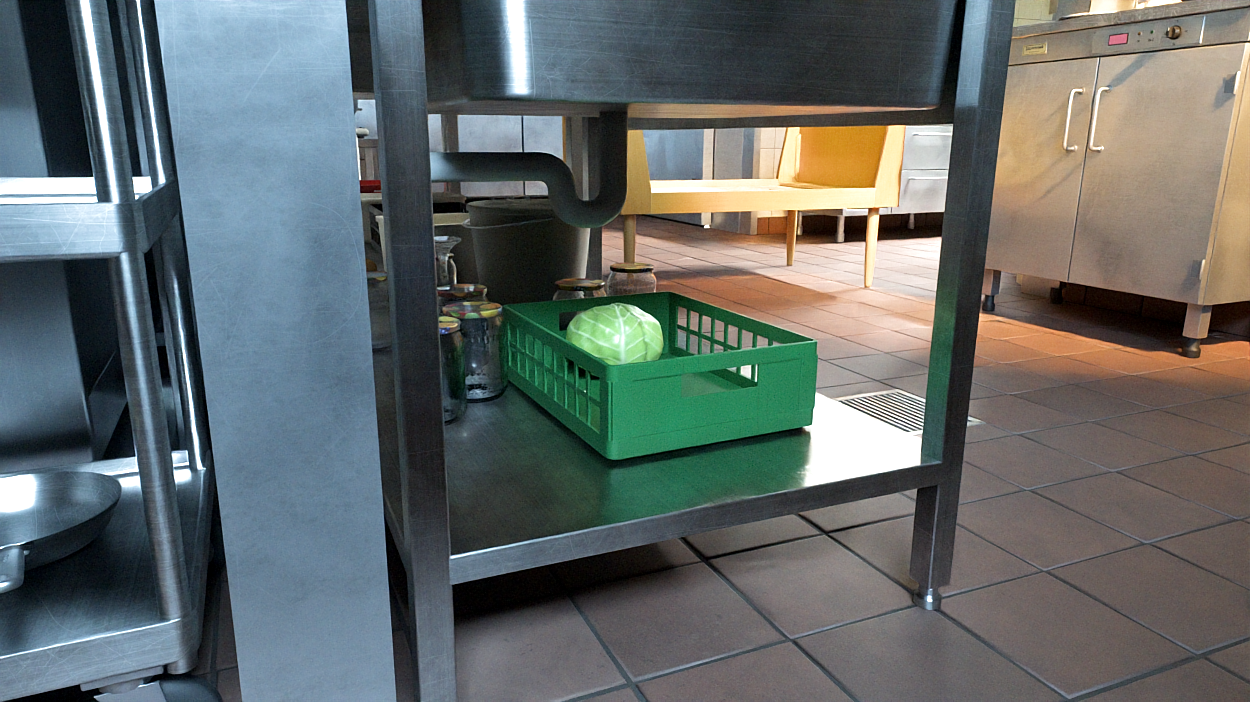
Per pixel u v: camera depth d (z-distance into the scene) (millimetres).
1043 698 888
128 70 1026
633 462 987
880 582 1114
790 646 973
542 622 1019
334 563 708
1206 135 2115
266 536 680
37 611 769
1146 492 1404
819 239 4873
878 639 988
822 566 1155
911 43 881
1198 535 1254
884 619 1029
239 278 628
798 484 927
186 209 604
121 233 634
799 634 998
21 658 673
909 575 1065
